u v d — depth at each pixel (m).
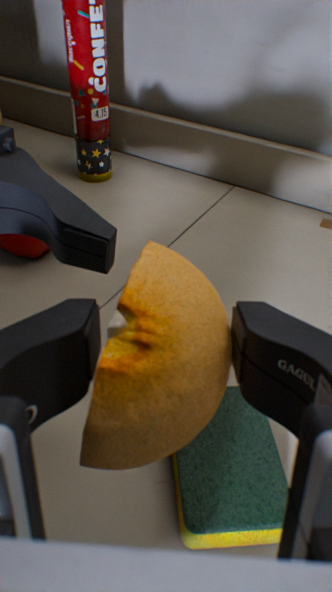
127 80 0.635
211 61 0.554
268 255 0.484
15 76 0.751
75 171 0.633
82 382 0.113
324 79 0.496
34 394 0.101
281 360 0.100
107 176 0.611
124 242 0.494
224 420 0.282
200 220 0.538
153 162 0.667
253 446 0.268
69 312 0.116
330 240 0.512
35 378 0.100
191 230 0.519
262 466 0.258
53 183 0.182
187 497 0.243
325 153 0.541
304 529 0.060
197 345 0.112
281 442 0.306
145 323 0.105
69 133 0.729
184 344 0.110
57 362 0.103
